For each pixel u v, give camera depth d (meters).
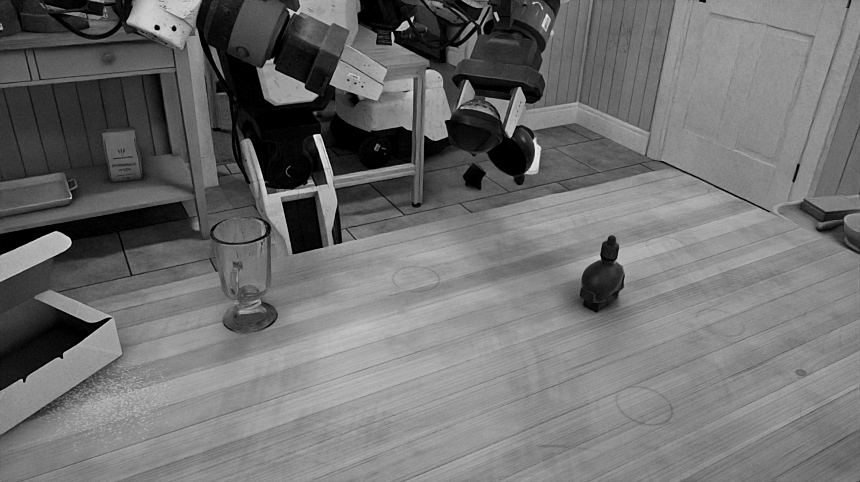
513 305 0.975
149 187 2.873
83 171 2.995
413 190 3.244
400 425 0.758
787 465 0.726
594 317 0.955
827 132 3.011
